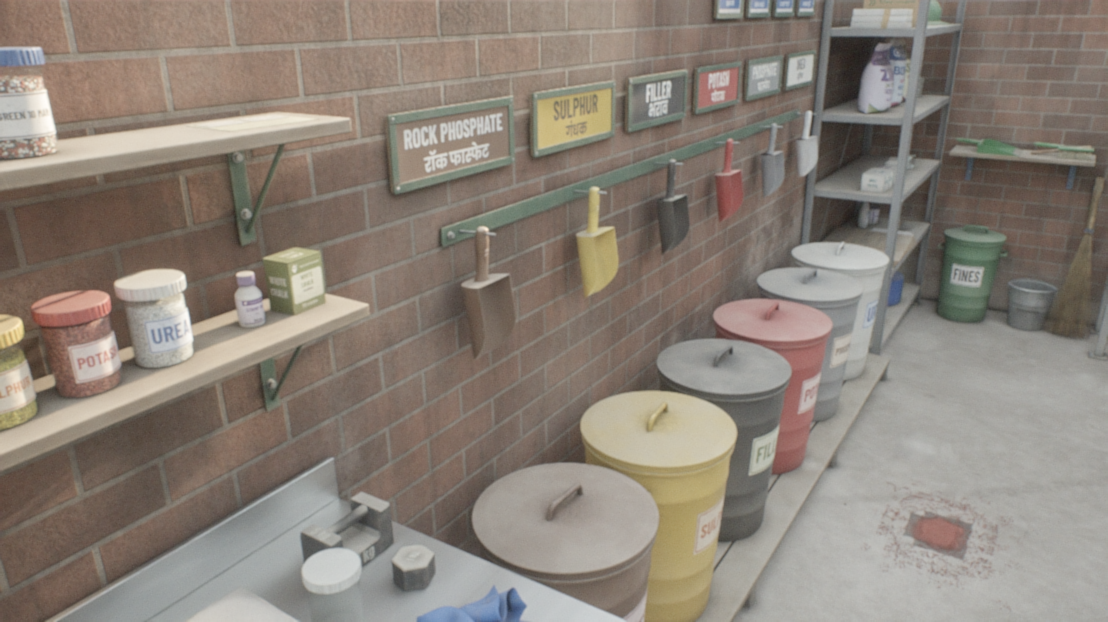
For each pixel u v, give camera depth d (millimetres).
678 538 2117
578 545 1697
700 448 2072
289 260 1250
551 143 1978
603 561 1658
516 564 1658
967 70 4615
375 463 1665
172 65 1142
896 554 2727
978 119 4659
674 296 2851
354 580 1180
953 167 4807
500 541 1719
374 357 1604
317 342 1469
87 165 900
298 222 1383
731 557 2554
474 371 1903
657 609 2213
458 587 1319
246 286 1205
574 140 2059
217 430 1320
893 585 2584
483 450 1997
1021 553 2727
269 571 1362
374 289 1569
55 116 1024
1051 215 4605
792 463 3007
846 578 2618
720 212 2894
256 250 1320
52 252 1051
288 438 1452
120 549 1211
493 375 1974
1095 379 3991
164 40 1126
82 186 1068
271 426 1414
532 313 2074
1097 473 3188
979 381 3985
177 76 1151
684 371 2512
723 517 2581
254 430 1384
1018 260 4767
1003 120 4593
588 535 1725
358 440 1609
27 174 850
